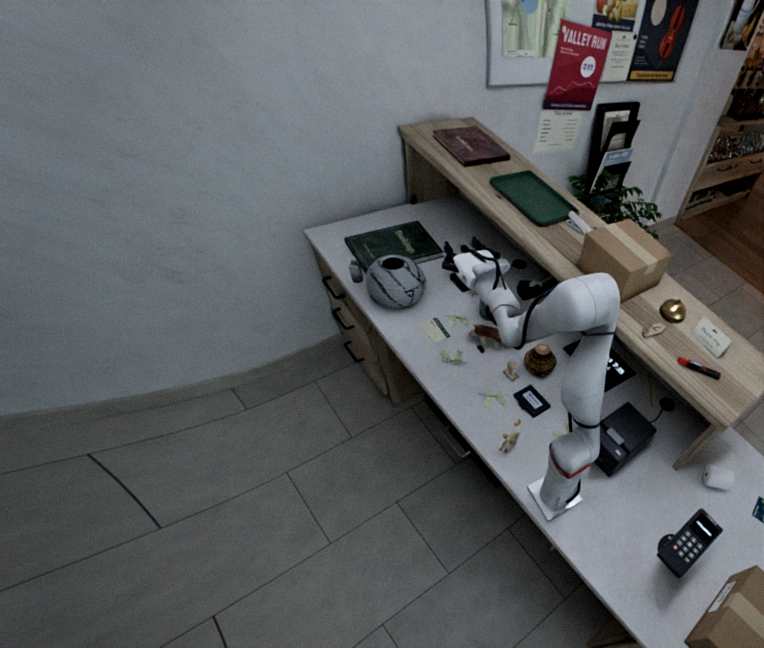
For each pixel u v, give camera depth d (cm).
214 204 140.0
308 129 140.1
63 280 141.6
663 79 241.0
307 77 133.4
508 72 172.2
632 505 126.9
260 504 161.9
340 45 133.8
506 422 132.0
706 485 138.4
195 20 122.2
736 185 445.8
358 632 146.6
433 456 194.4
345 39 133.8
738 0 232.4
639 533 122.3
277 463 172.3
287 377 196.0
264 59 128.2
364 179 163.3
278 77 130.8
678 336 126.4
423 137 155.4
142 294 148.5
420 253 162.3
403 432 197.1
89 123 125.3
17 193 129.8
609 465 125.3
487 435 127.6
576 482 106.8
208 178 136.0
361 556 161.2
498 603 165.7
